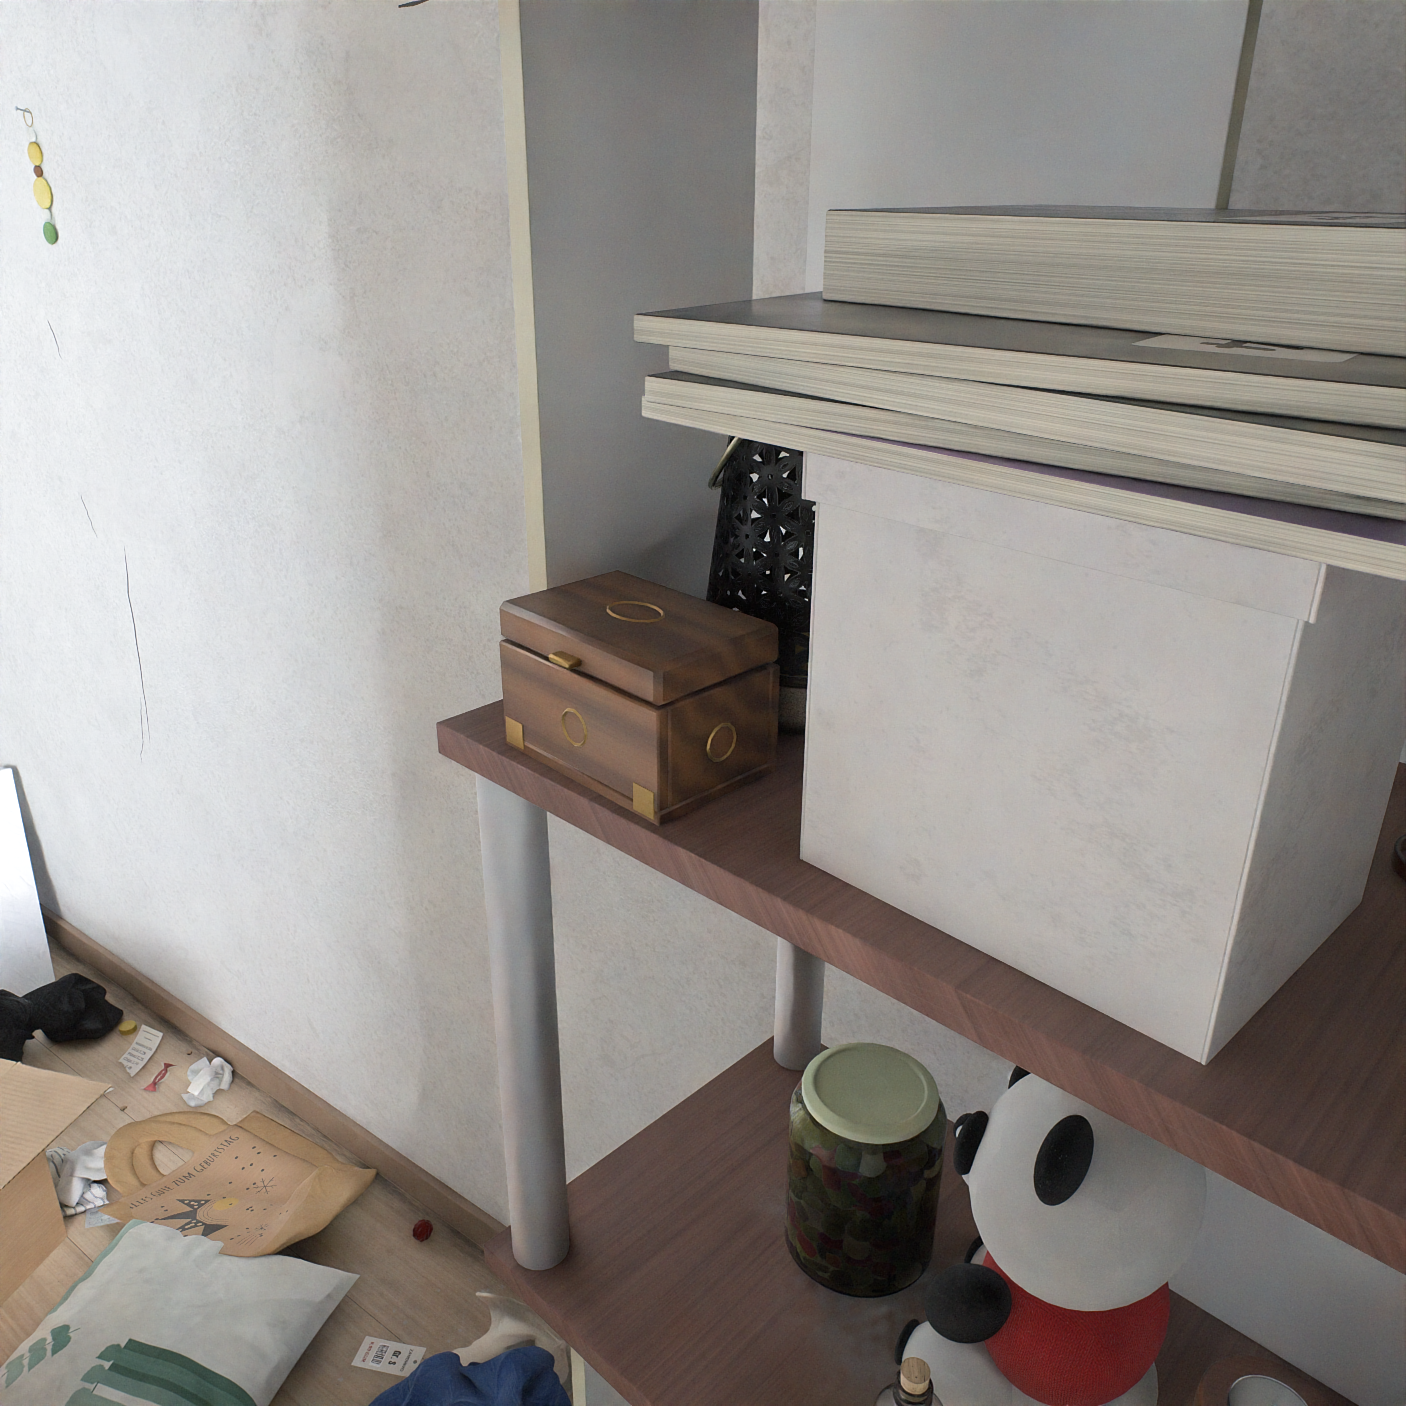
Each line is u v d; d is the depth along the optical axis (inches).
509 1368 56.27
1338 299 11.94
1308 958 17.95
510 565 51.19
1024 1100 24.24
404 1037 69.86
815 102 27.78
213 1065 83.42
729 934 50.22
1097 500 11.87
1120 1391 24.30
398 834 63.30
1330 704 14.88
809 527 22.76
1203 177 22.39
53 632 81.53
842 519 17.71
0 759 95.25
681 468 27.62
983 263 14.74
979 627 16.46
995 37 24.39
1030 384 12.08
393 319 50.73
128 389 65.55
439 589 54.64
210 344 59.47
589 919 55.67
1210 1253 29.26
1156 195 23.07
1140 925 15.90
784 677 23.74
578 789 22.77
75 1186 72.75
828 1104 29.02
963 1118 26.36
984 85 24.84
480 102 44.10
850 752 18.92
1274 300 12.39
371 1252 70.67
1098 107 23.36
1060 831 16.42
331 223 51.18
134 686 76.66
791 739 24.82
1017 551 15.68
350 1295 67.96
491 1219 69.99
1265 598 13.35
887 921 18.79
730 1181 33.66
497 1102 65.85
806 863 20.36
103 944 94.45
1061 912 16.79
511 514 50.14
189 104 54.45
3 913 92.42
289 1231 68.38
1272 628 13.54
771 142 37.50
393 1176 75.08
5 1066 66.25
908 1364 24.13
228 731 71.00
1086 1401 24.17
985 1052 43.90
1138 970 16.12
